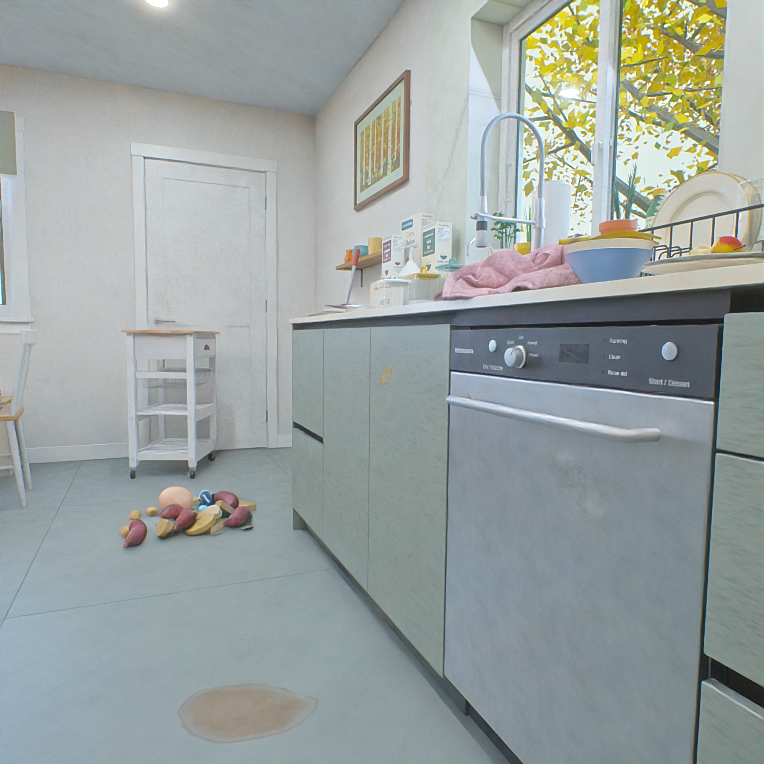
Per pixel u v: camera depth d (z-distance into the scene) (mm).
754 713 598
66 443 3799
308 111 4175
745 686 657
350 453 1763
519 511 967
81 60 3440
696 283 635
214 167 4015
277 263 4240
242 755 1145
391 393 1459
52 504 2827
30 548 2241
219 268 4091
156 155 3848
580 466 828
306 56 3360
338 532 1892
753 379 590
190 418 3328
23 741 1177
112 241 3806
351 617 1716
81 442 3834
